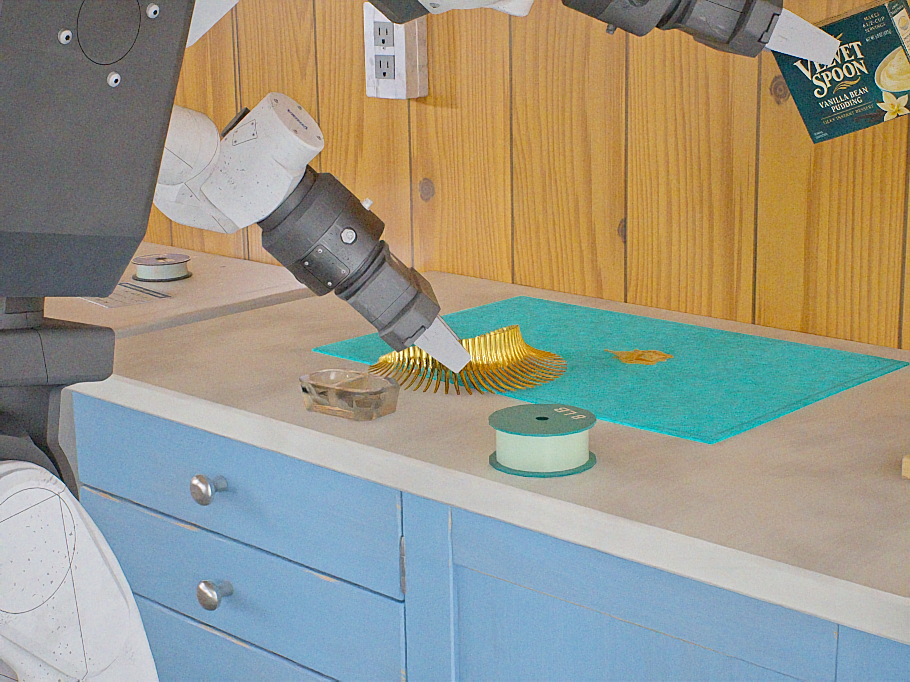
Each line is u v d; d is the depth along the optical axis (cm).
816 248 161.6
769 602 104.4
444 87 193.2
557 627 121.5
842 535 107.7
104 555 86.8
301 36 209.2
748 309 168.7
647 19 122.7
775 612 106.3
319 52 207.4
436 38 192.6
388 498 131.2
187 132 126.9
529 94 184.1
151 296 201.4
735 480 119.2
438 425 134.4
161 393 147.4
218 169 136.1
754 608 107.4
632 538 111.1
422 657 131.9
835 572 101.4
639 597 114.3
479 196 192.5
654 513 112.6
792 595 102.6
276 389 146.5
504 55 185.6
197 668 155.3
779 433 130.4
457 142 193.4
